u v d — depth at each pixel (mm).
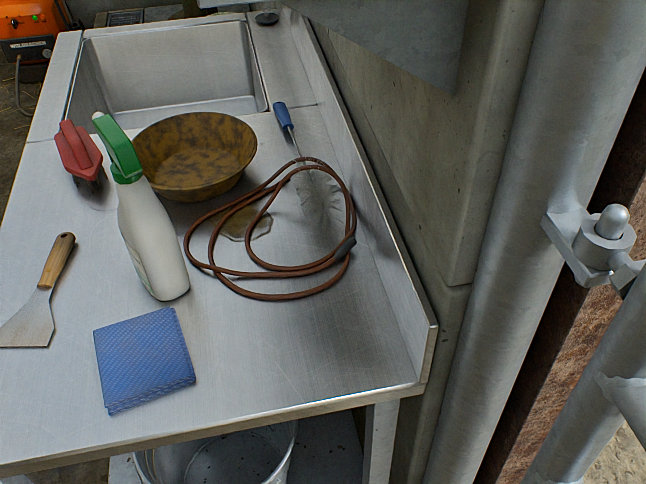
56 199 968
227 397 693
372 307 786
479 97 435
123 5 3200
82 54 1369
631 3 328
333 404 691
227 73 1556
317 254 861
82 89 1316
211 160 1029
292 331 760
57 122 1139
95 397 697
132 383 689
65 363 733
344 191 898
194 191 904
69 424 673
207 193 926
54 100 1200
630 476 1436
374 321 769
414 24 424
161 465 1081
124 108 1567
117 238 896
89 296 813
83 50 1385
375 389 695
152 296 810
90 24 3236
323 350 738
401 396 712
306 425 1278
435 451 823
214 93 1590
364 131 857
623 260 385
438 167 550
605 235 393
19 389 708
